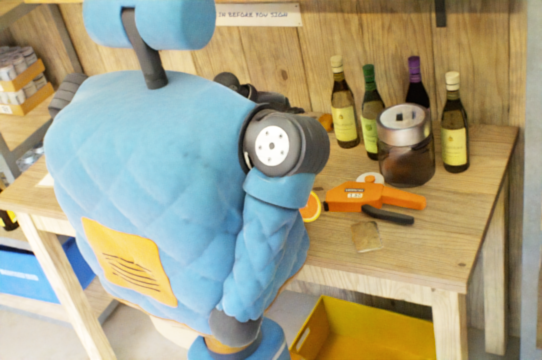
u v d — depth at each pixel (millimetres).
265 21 2023
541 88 1280
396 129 1649
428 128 1670
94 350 2483
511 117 1867
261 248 1126
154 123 1105
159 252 1160
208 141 1082
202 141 1081
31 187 2111
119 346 2705
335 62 1794
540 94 1288
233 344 1190
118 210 1161
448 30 1794
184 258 1139
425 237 1587
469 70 1837
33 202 2042
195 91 1163
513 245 2128
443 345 1642
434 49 1844
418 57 1714
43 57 2549
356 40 1931
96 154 1130
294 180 1084
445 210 1647
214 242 1125
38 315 2806
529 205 1448
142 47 1149
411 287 1584
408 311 2523
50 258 2220
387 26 1863
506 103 1848
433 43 1837
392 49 1899
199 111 1116
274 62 2102
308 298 2705
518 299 2254
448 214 1634
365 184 1733
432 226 1612
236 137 1101
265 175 1104
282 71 2109
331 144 1968
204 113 1112
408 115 1687
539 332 1730
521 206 2028
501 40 1749
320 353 2457
